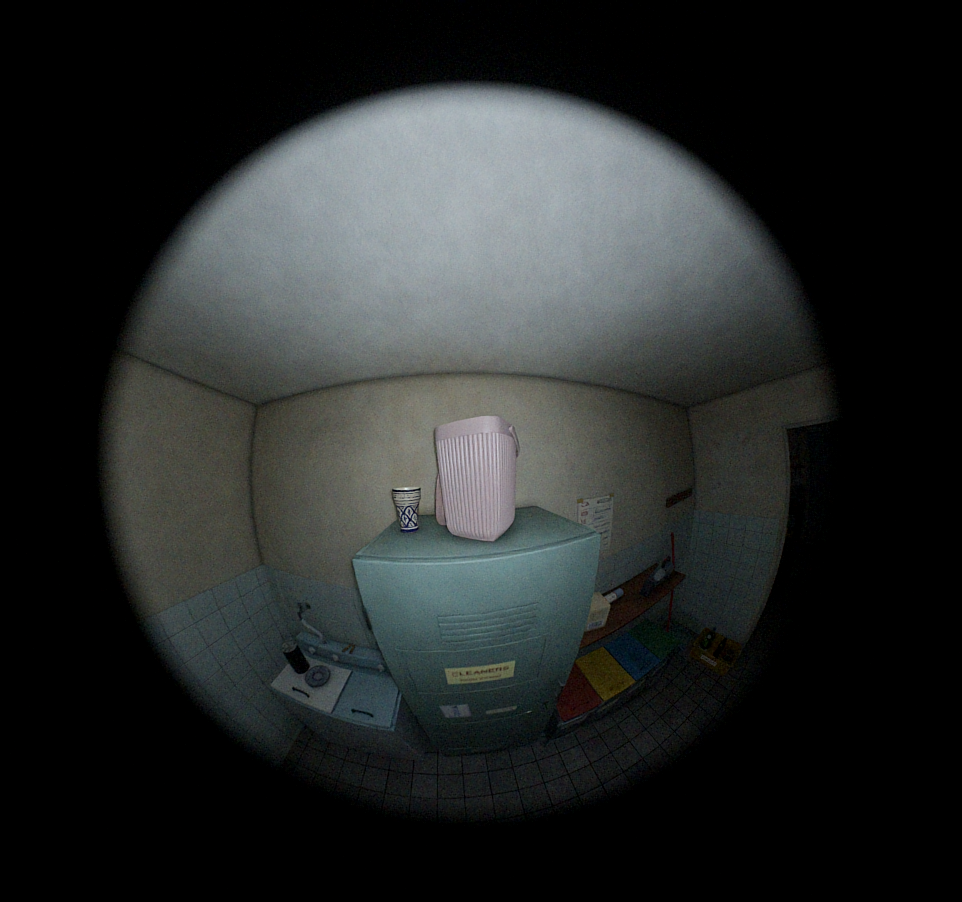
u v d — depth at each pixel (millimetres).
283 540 597
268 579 540
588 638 465
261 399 592
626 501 805
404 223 149
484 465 389
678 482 887
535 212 133
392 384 734
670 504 836
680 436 933
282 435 650
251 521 553
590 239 159
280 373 471
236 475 494
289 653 295
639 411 878
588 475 789
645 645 466
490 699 265
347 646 526
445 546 379
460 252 229
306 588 580
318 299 256
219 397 362
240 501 501
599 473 797
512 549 344
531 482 755
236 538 424
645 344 434
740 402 438
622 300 289
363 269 225
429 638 283
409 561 308
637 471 832
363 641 581
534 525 483
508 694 272
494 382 781
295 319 279
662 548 816
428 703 244
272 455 632
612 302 308
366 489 683
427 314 407
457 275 289
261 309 190
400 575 296
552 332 485
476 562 314
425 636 283
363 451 696
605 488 794
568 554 333
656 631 516
